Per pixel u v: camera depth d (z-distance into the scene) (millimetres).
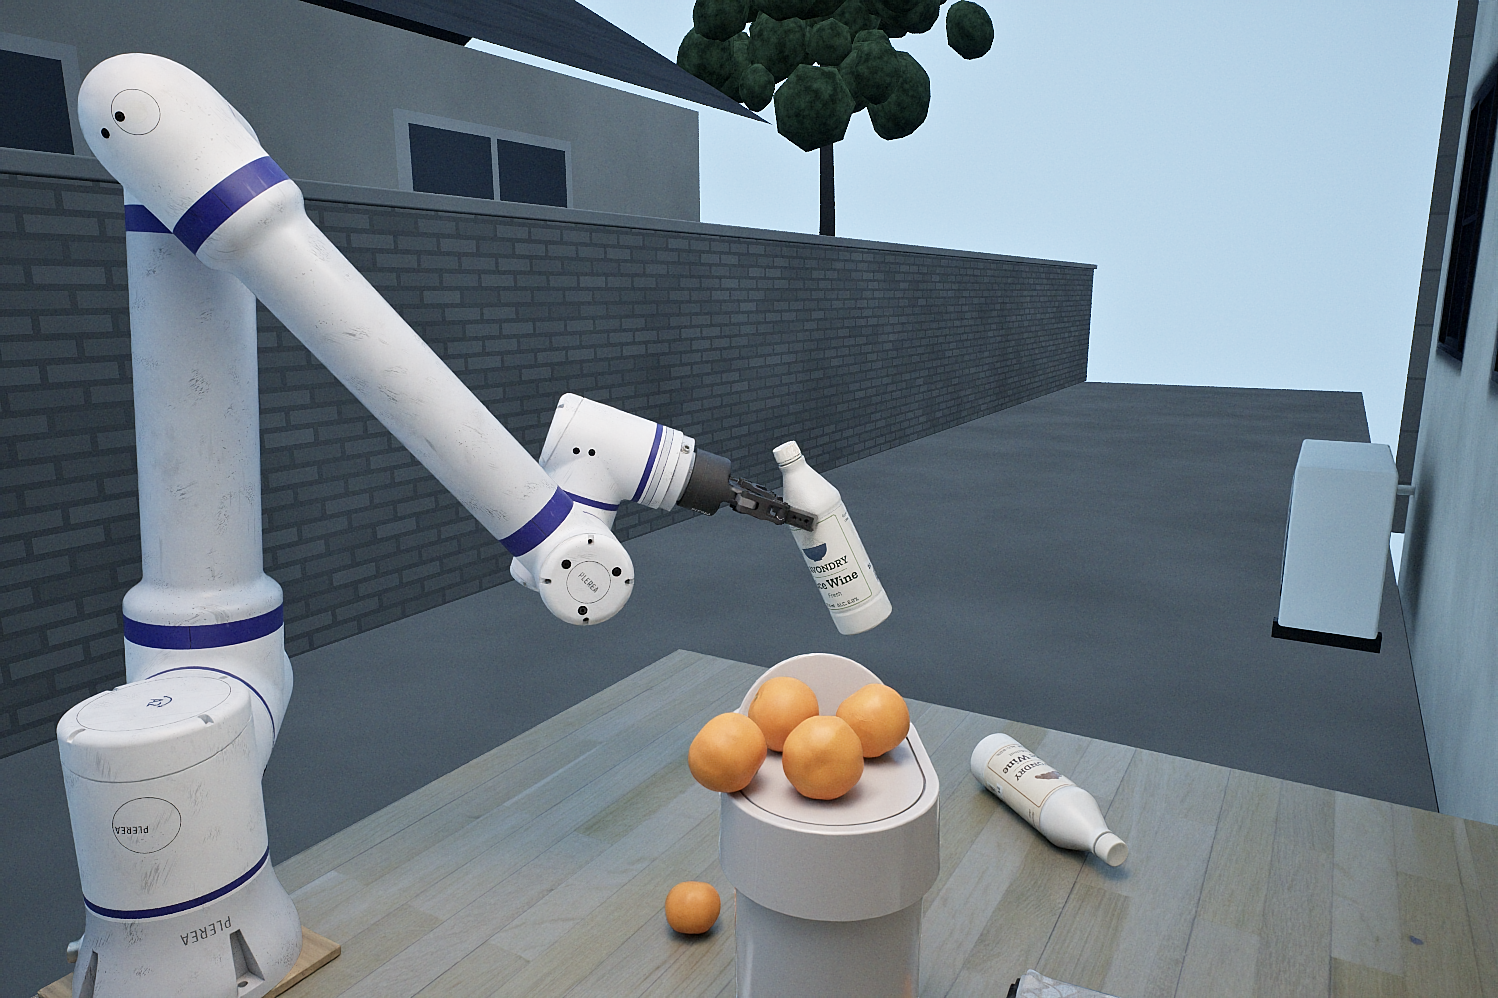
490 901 1104
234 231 862
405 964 1000
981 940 1032
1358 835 1226
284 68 5046
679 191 8103
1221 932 1042
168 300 975
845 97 8209
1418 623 3673
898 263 8660
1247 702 3407
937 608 4446
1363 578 3777
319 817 2692
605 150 7257
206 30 4690
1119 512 6362
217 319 998
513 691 3542
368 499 4089
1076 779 1372
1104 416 11296
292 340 3717
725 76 8712
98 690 3245
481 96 6188
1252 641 4001
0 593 2973
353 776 2921
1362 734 3156
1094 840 1134
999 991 956
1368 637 3807
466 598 4637
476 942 1034
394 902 1103
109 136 827
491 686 3589
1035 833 1236
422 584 4385
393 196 3981
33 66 4060
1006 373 11865
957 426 10526
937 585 4796
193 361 992
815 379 7505
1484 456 2621
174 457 1005
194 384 997
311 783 2881
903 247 8592
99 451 3172
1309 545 3852
